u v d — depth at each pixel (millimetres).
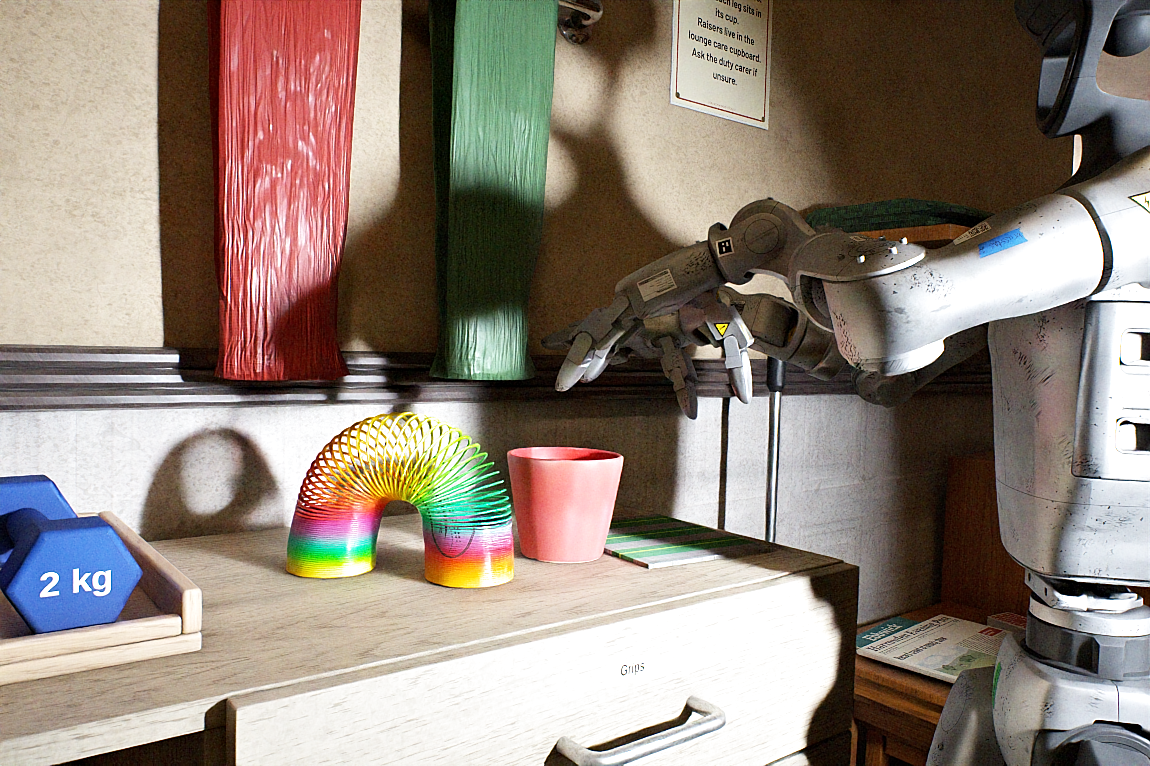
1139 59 4264
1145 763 596
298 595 666
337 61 838
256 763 472
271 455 915
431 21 970
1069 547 611
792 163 1416
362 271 967
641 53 1203
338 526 715
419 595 677
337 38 835
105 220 807
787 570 787
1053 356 601
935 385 1686
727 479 1359
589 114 1152
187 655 534
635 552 823
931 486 1736
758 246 661
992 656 1328
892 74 1578
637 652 644
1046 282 496
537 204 1001
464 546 692
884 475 1630
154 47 824
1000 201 1849
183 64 841
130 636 516
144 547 638
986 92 1790
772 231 656
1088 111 638
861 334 520
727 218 1327
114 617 537
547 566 777
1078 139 5867
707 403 1322
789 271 641
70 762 785
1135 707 610
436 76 973
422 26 996
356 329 967
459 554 693
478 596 679
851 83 1503
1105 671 630
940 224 1191
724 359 1316
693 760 689
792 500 1463
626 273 1207
